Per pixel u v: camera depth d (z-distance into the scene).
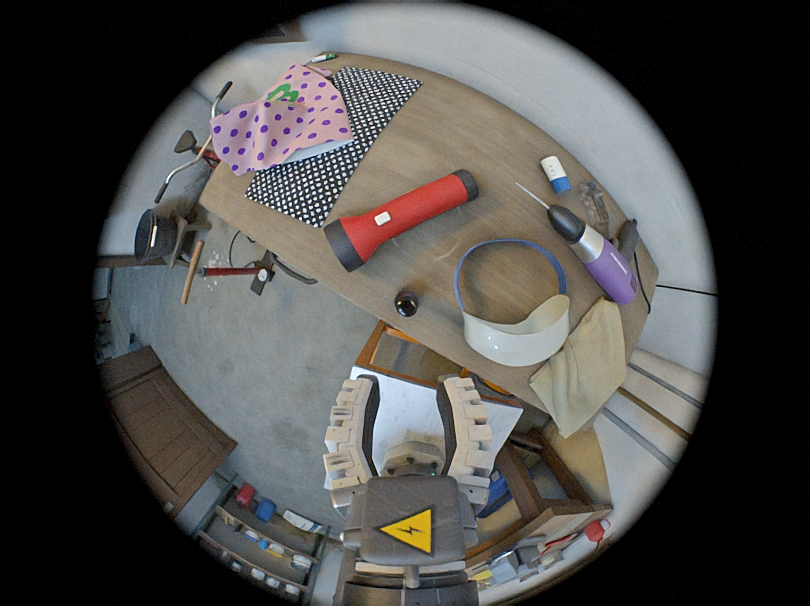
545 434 1.171
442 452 0.525
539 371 0.339
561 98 0.181
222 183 0.297
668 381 0.492
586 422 0.362
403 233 0.314
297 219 0.311
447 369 1.178
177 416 1.000
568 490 0.664
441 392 0.129
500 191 0.303
